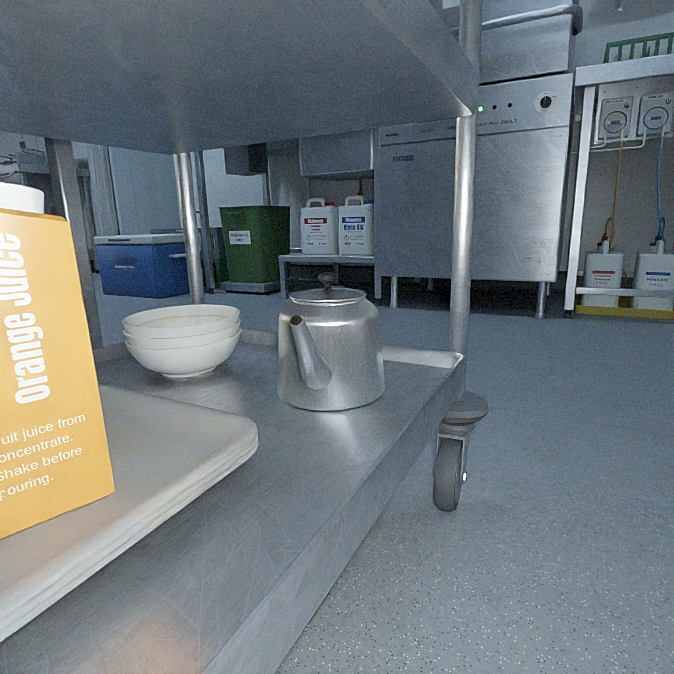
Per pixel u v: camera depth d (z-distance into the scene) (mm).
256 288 2497
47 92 372
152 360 538
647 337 1437
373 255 2138
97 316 832
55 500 273
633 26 1936
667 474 676
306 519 294
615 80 1466
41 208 268
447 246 1808
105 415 428
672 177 1996
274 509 305
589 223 2190
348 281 2877
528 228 1653
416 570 506
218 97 406
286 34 274
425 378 550
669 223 2040
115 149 3836
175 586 241
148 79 349
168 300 2408
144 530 256
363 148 2046
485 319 1755
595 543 538
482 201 1706
